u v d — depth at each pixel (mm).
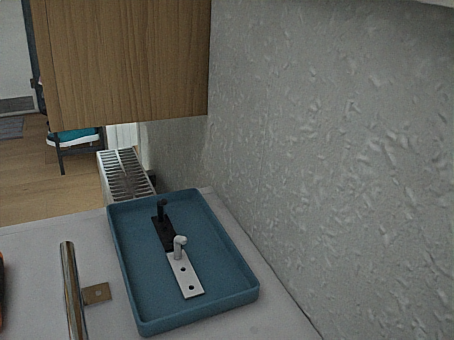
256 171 424
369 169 261
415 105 217
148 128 962
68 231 460
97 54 434
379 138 248
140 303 370
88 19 410
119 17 424
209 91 519
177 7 446
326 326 345
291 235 376
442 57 194
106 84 456
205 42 483
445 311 218
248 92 410
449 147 201
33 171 2152
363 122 259
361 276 288
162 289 387
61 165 2103
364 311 291
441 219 213
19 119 2771
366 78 249
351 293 303
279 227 397
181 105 514
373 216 265
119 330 344
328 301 335
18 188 1991
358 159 269
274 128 371
